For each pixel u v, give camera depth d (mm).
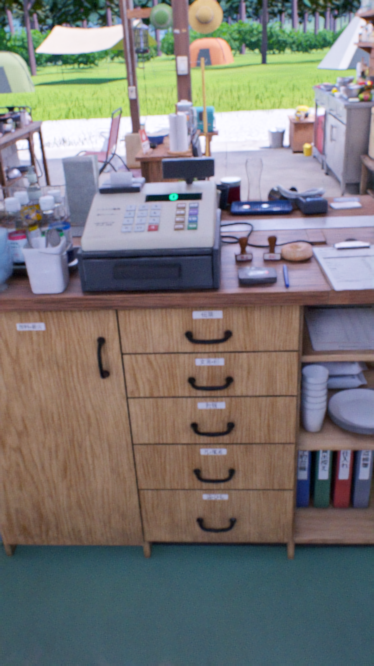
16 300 1393
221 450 1580
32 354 1482
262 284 1384
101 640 1568
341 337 1543
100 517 1719
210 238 1333
